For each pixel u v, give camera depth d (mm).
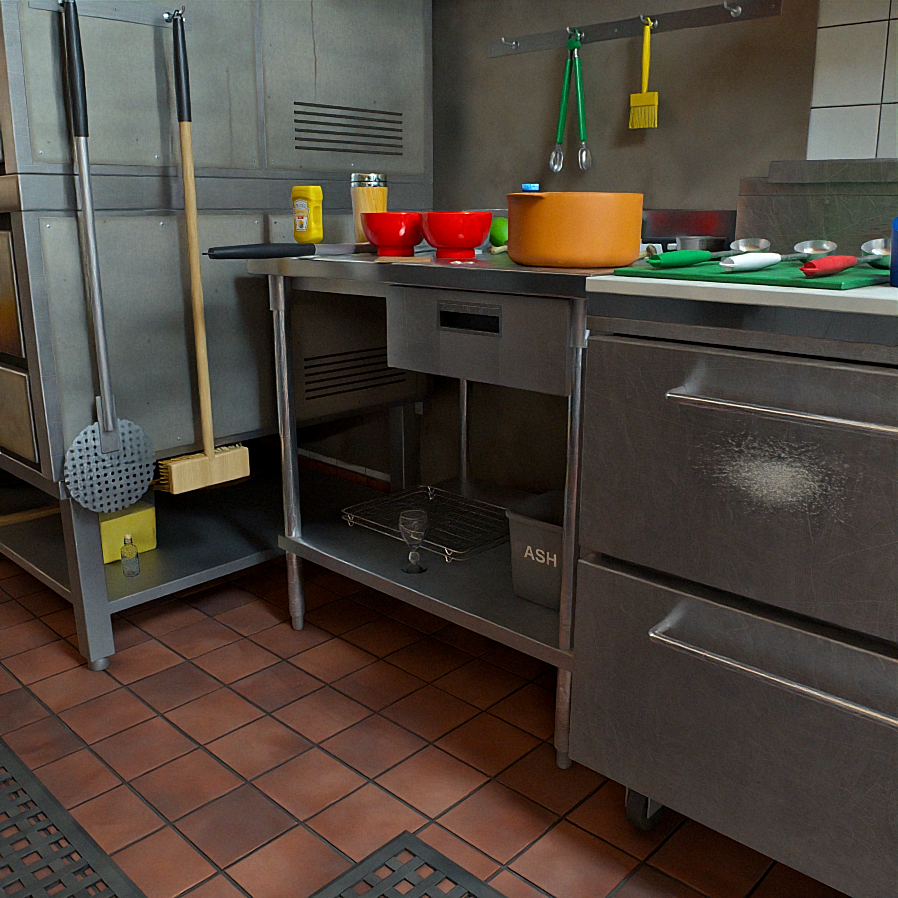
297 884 1298
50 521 2396
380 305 2288
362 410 2312
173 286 1839
